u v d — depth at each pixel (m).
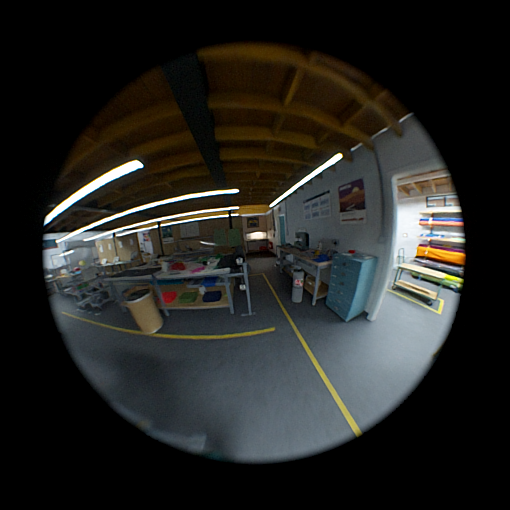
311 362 0.802
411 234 1.683
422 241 1.375
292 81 0.301
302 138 0.922
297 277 1.801
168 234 3.703
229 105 0.471
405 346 0.476
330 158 0.885
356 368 0.573
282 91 0.431
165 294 1.752
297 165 1.538
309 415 0.345
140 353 0.775
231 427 0.312
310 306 1.718
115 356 0.586
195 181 1.803
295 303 1.874
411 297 1.019
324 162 0.989
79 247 2.388
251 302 2.056
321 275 2.298
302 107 0.527
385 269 0.903
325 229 2.039
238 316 1.682
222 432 0.270
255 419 0.374
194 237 3.912
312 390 0.532
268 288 2.543
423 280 1.208
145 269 1.712
